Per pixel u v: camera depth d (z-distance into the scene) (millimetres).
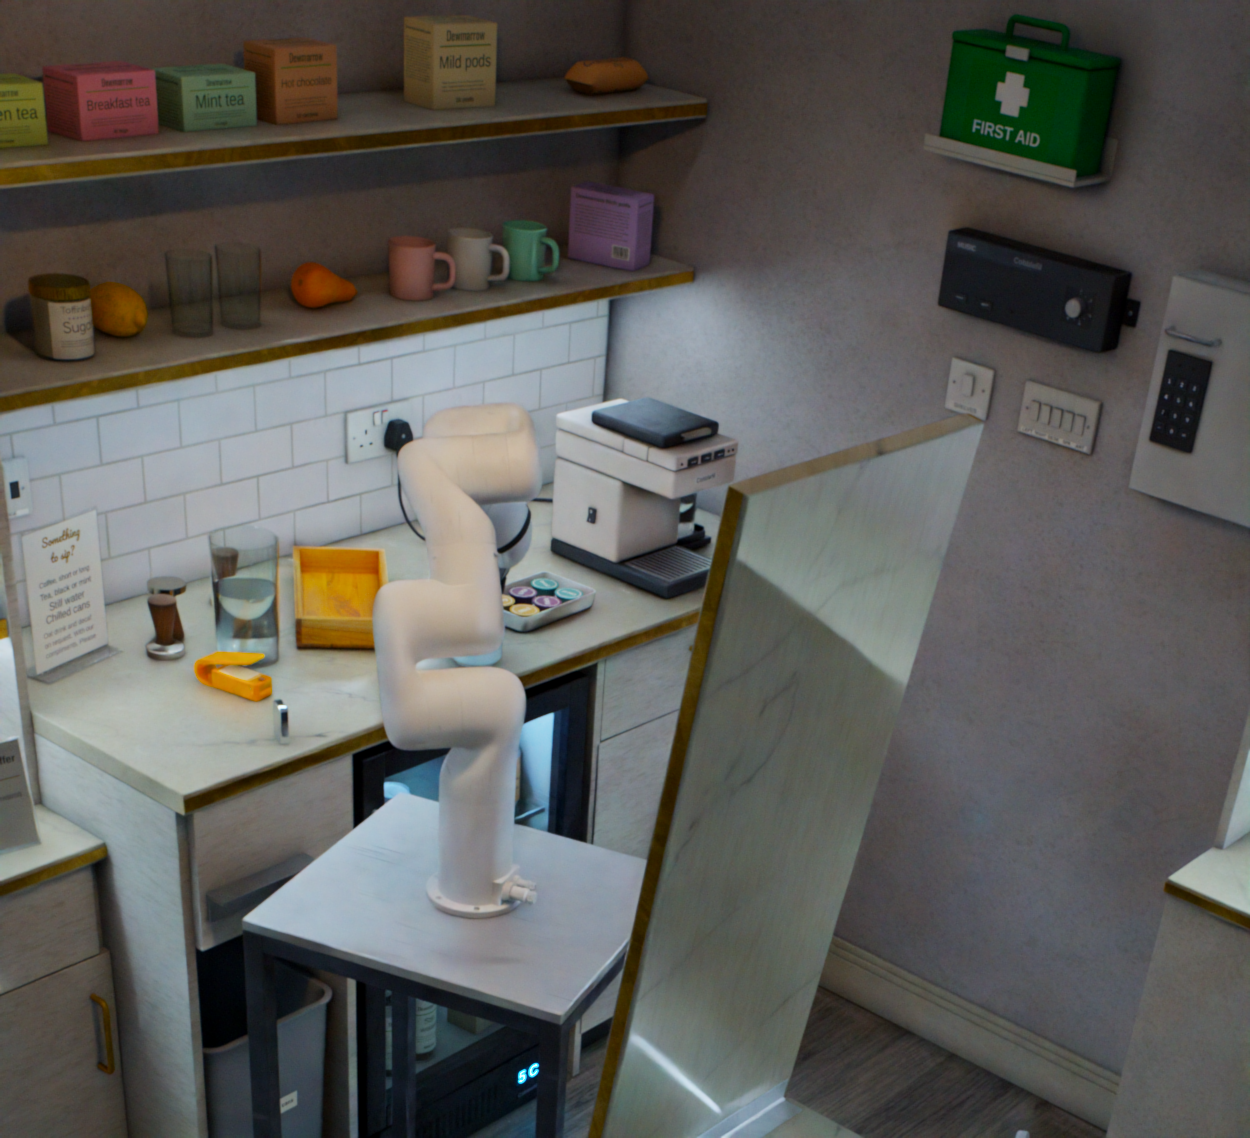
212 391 3154
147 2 2802
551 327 3689
